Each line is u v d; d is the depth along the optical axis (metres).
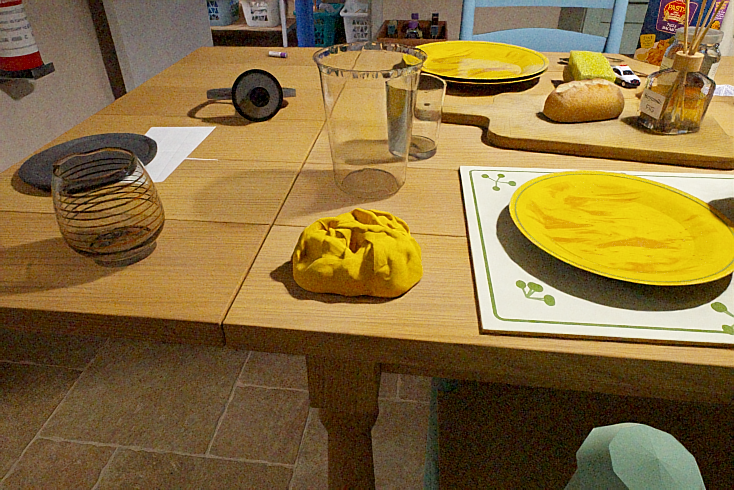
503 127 0.704
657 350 0.384
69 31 1.789
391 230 0.440
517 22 2.460
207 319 0.416
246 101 0.764
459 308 0.424
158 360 1.400
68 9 1.777
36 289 0.453
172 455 1.162
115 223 0.440
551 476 0.643
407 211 0.555
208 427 1.222
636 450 0.134
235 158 0.674
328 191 0.594
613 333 0.392
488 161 0.657
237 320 0.415
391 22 2.263
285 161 0.663
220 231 0.526
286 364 1.385
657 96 0.671
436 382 0.743
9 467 1.141
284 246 0.501
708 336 0.388
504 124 0.713
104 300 0.439
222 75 0.994
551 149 0.672
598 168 0.637
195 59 1.098
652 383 0.389
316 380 0.511
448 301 0.432
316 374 0.506
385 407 1.266
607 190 0.556
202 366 1.381
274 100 0.777
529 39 1.282
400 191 0.592
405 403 1.275
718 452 0.663
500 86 0.912
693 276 0.420
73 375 1.359
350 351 0.411
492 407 0.723
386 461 1.145
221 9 4.121
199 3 2.505
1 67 1.455
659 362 0.377
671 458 0.132
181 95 0.897
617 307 0.416
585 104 0.697
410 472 1.123
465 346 0.393
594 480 0.136
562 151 0.670
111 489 1.097
